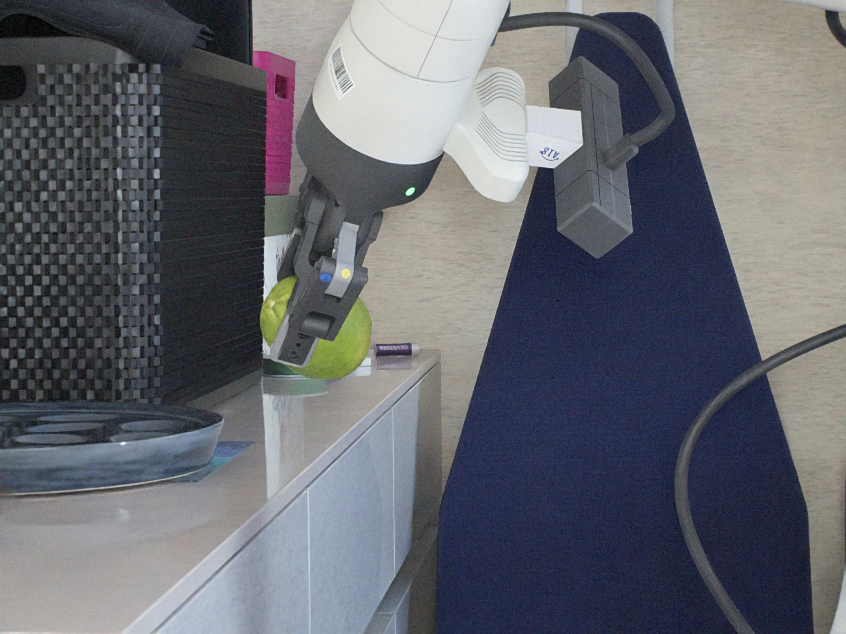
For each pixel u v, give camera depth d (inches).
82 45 58.94
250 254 74.27
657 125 40.08
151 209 59.76
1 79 60.61
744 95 92.07
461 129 40.26
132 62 58.98
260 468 53.17
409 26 38.02
